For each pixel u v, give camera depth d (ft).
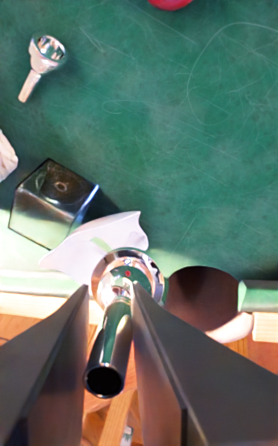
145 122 1.025
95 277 0.495
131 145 1.095
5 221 1.579
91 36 0.891
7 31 0.942
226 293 1.695
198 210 1.203
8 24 0.927
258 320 1.312
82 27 0.880
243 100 0.898
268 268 1.303
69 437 0.217
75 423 0.241
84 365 0.299
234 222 1.194
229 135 0.978
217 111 0.940
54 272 1.748
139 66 0.914
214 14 0.774
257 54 0.808
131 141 1.085
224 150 1.015
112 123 1.060
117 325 0.326
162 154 1.085
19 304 1.823
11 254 1.765
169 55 0.872
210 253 1.337
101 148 1.137
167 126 1.014
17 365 0.172
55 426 0.178
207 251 1.334
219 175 1.080
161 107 0.978
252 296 1.251
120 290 0.414
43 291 1.667
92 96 1.016
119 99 0.998
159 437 0.190
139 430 5.652
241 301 1.300
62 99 1.051
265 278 1.346
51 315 0.253
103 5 0.827
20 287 1.712
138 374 0.290
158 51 0.872
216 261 1.359
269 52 0.796
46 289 1.648
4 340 5.695
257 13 0.749
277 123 0.913
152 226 1.325
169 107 0.971
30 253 1.706
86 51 0.924
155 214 1.275
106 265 0.490
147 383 0.236
